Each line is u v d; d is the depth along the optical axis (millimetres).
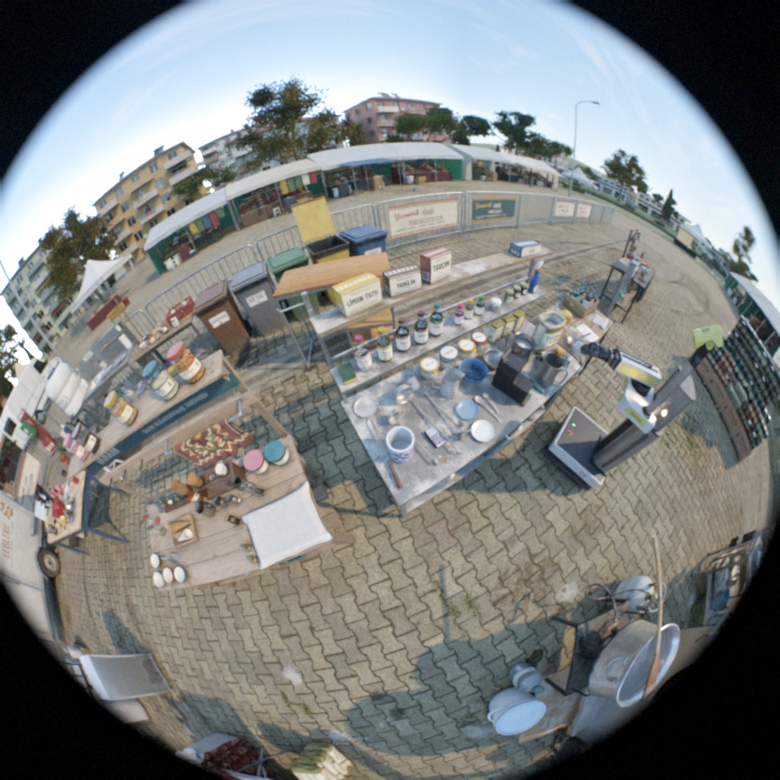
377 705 605
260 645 946
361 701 636
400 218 3898
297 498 1033
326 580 1339
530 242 1033
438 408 1237
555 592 980
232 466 1080
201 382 703
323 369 2623
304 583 1325
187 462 2048
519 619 931
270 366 2782
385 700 638
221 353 793
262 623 1085
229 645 894
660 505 1004
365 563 1409
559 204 5161
